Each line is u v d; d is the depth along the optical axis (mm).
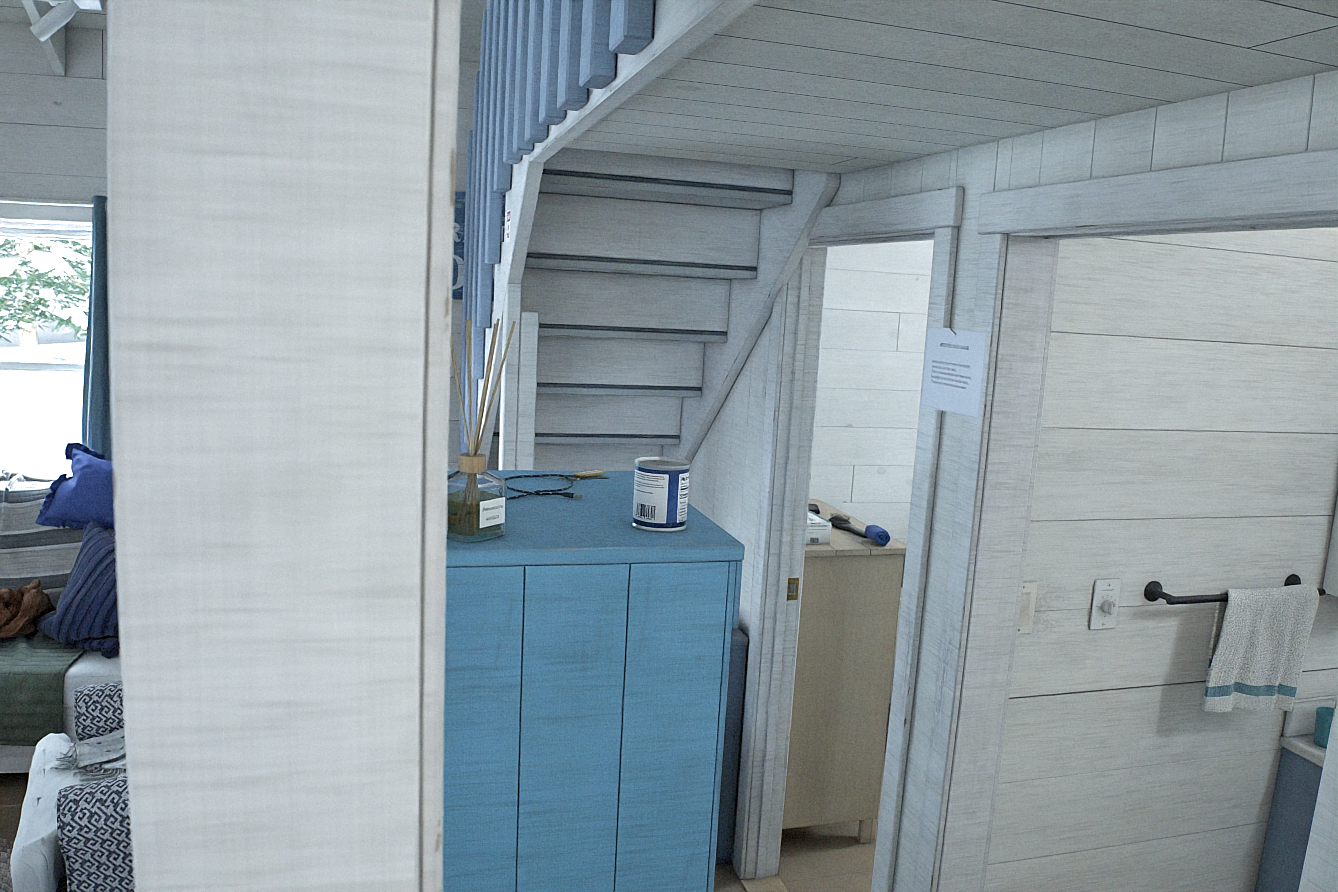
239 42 373
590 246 2796
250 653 410
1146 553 2154
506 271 2678
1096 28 1072
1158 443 2117
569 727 1143
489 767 1125
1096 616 2135
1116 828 2263
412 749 436
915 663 2101
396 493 416
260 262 388
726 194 2636
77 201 3939
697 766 1197
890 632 3228
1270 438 2203
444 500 428
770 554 2933
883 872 2193
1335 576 2286
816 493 5072
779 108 1663
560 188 2613
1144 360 2072
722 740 1200
